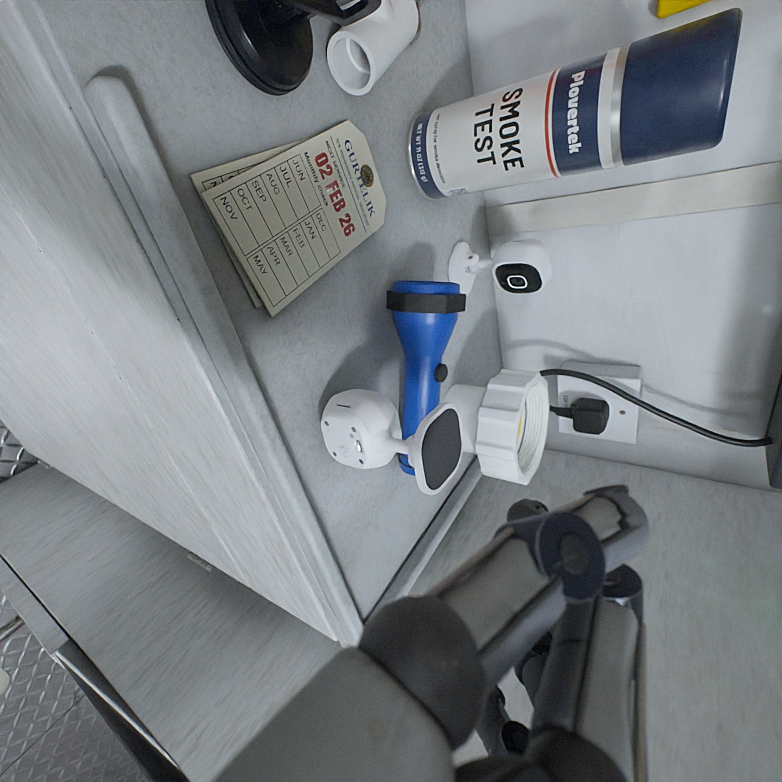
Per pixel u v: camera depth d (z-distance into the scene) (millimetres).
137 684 401
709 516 426
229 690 377
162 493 405
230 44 195
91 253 219
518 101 272
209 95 195
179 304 197
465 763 61
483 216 448
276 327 240
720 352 402
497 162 293
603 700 70
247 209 212
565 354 489
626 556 88
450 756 55
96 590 519
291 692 363
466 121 293
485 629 68
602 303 437
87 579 539
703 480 466
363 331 305
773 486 368
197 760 336
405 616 66
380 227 308
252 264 218
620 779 59
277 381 245
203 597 473
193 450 292
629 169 367
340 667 62
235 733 346
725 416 429
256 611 442
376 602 358
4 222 262
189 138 189
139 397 296
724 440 395
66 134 174
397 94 307
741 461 443
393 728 54
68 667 458
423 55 328
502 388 374
